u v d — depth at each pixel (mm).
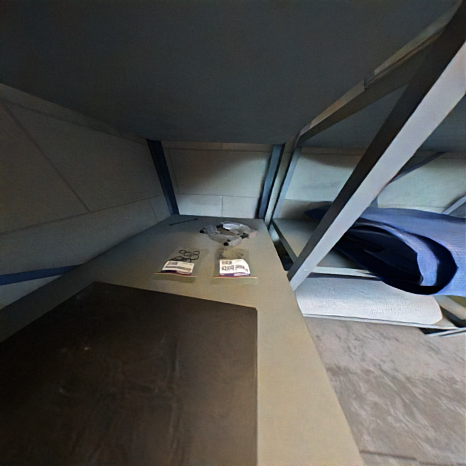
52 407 105
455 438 356
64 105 227
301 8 83
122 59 127
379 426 368
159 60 127
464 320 516
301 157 498
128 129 346
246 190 602
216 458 89
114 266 287
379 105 186
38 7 88
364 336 579
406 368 486
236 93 173
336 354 516
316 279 507
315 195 593
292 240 440
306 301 455
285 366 147
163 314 177
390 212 338
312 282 497
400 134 142
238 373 128
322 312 446
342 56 114
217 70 136
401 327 622
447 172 494
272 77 142
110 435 95
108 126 330
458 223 311
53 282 241
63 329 156
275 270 296
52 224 251
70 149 264
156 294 206
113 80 158
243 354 141
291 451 102
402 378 460
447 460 327
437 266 198
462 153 453
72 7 88
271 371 143
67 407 106
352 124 254
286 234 484
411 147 149
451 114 202
